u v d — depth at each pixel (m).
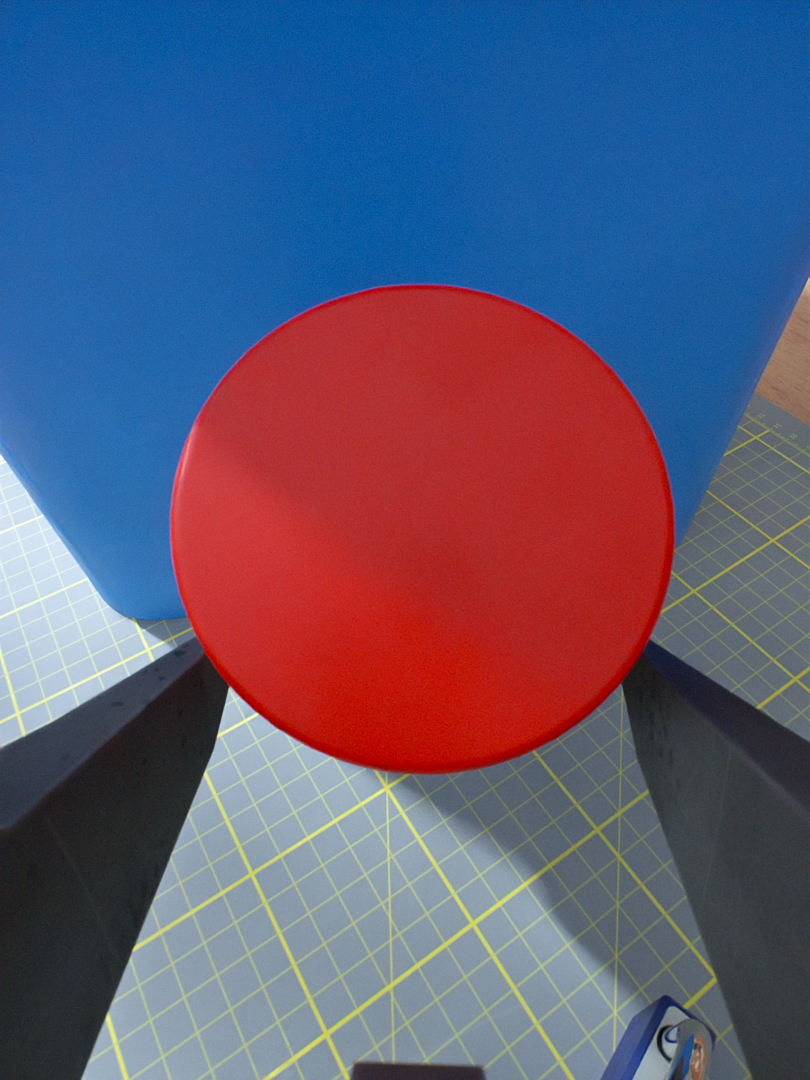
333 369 0.108
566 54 0.149
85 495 0.228
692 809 0.098
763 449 0.349
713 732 0.092
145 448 0.216
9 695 0.265
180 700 0.104
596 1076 0.186
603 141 0.164
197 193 0.161
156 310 0.182
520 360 0.110
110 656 0.276
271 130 0.153
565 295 0.195
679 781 0.102
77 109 0.145
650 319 0.205
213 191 0.161
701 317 0.207
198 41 0.139
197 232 0.168
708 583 0.294
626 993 0.198
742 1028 0.088
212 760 0.247
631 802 0.234
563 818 0.231
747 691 0.260
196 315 0.184
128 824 0.092
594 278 0.192
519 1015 0.195
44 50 0.137
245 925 0.211
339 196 0.166
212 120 0.150
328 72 0.146
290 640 0.099
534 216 0.176
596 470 0.106
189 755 0.108
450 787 0.238
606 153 0.167
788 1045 0.079
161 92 0.145
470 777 0.241
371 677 0.098
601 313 0.201
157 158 0.154
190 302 0.181
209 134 0.152
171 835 0.104
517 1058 0.189
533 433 0.107
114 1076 0.188
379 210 0.170
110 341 0.187
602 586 0.102
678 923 0.209
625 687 0.124
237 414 0.106
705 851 0.095
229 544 0.102
